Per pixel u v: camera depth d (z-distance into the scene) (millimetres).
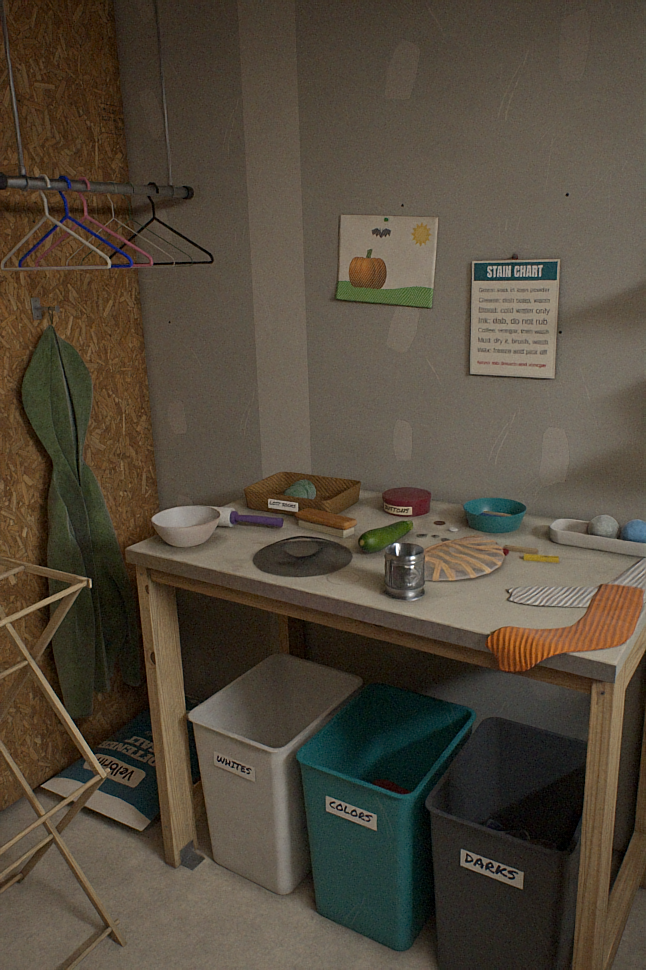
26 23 2079
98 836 2224
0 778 2303
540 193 1794
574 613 1451
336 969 1788
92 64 2269
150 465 2661
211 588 1776
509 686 2151
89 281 2354
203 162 2270
